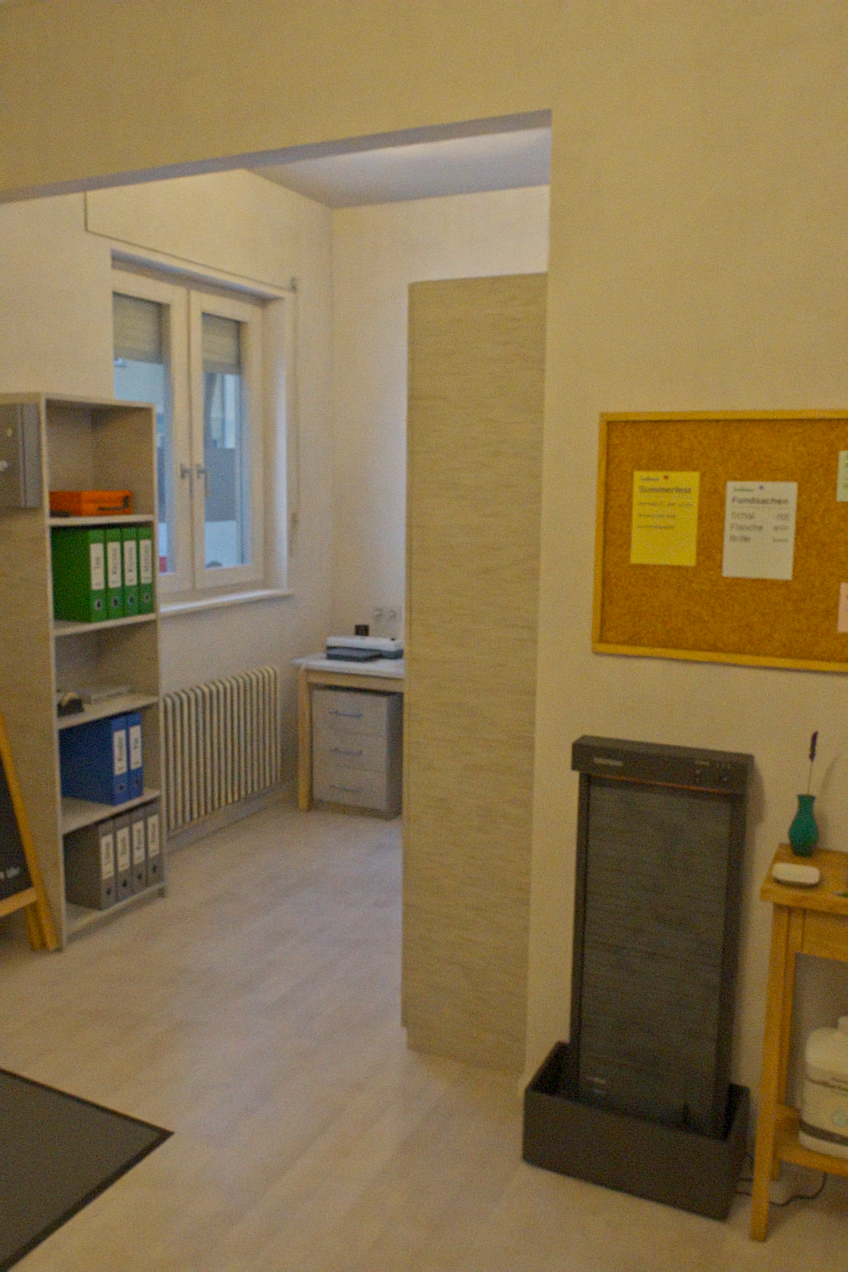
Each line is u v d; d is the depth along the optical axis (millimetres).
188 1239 2222
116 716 3790
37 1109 2664
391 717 4907
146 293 4310
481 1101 2737
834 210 2180
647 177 2335
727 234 2278
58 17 2982
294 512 5228
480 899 2824
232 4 2733
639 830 2459
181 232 4291
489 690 2735
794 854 2294
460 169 4622
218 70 2776
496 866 2791
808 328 2231
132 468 3836
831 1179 2424
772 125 2211
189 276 4518
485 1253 2193
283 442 5125
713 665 2409
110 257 3954
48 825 3510
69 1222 2266
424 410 2715
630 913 2494
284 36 2680
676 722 2464
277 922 3827
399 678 4774
